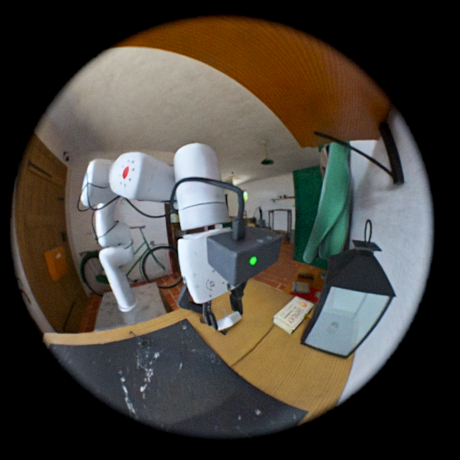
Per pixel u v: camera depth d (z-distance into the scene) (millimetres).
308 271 1054
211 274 159
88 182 180
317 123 121
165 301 1325
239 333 215
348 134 108
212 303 332
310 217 1892
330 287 120
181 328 228
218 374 113
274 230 4283
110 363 68
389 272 68
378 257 130
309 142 192
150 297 524
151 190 154
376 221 161
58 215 572
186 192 152
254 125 1310
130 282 1635
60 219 608
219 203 161
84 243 1105
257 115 1085
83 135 570
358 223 358
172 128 1246
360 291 79
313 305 247
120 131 925
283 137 1532
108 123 676
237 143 1863
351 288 92
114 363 74
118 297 384
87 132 578
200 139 1661
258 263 100
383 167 60
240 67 51
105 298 419
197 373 113
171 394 57
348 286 98
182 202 158
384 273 59
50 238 399
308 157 2125
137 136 1184
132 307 412
